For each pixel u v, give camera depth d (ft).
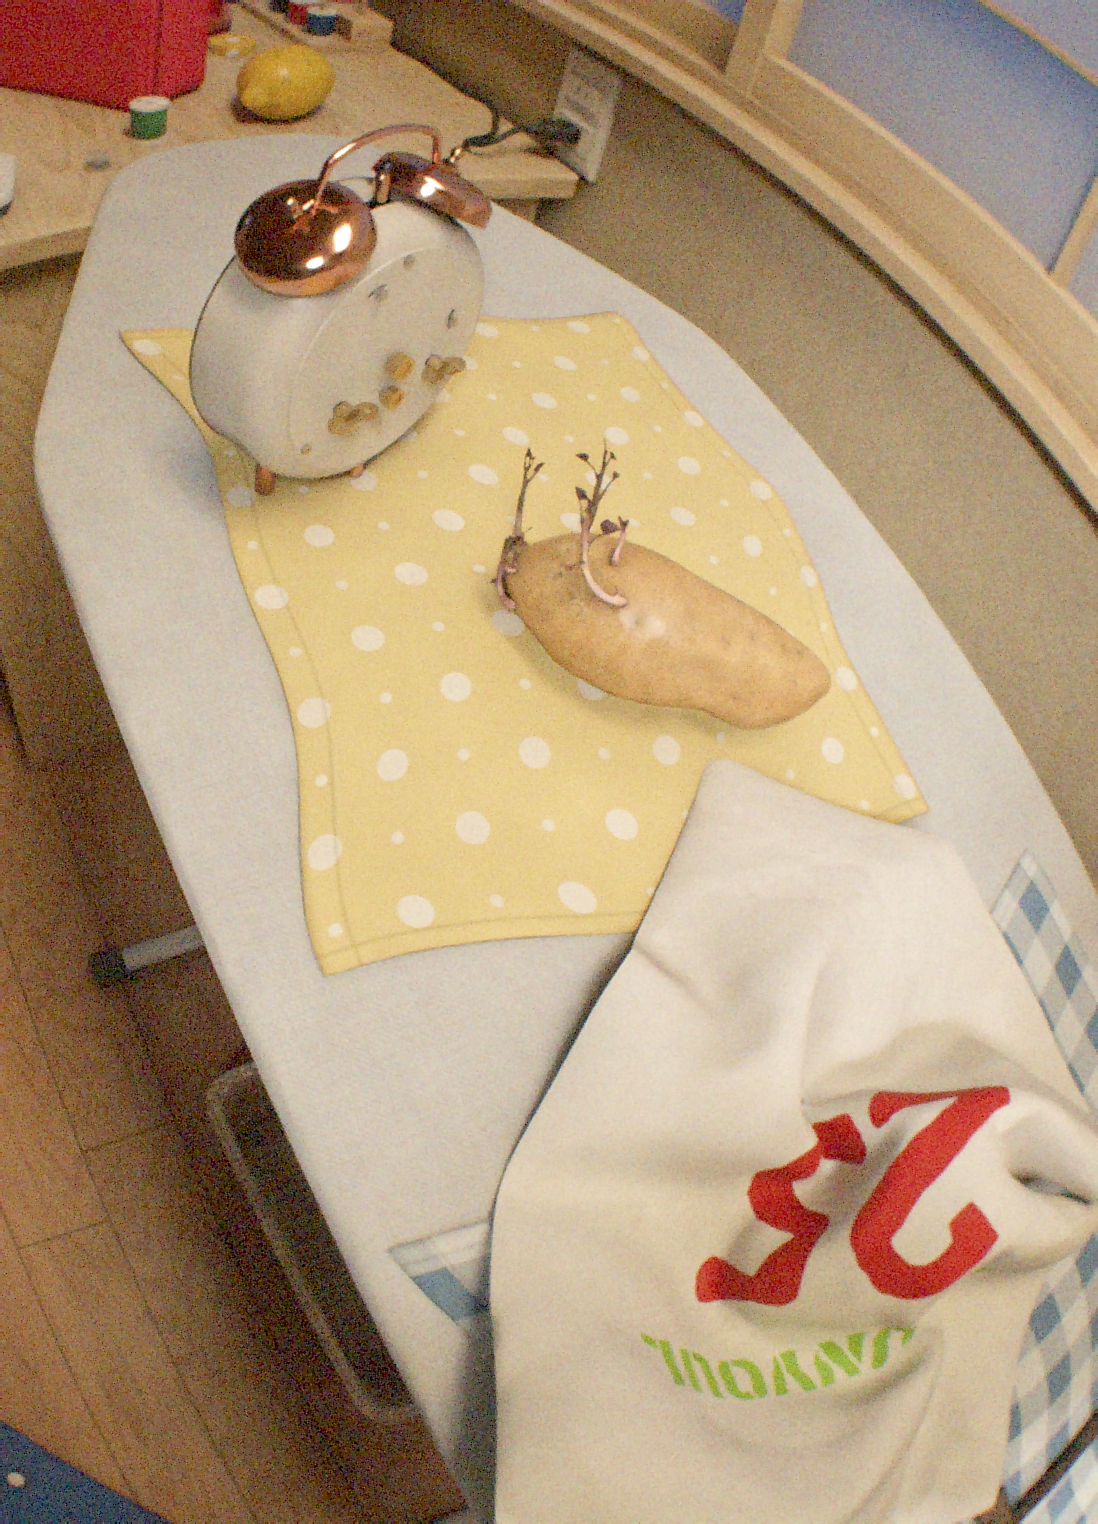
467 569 1.241
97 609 1.166
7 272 2.094
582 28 1.996
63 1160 3.292
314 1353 3.051
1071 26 0.851
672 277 2.290
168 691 1.118
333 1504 2.765
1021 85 1.093
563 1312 0.760
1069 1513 0.644
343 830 1.045
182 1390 2.938
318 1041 0.953
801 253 1.846
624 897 1.049
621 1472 0.615
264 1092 3.076
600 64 2.082
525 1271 0.810
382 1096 0.933
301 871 1.034
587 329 1.511
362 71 2.627
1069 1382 0.762
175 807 1.057
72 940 3.681
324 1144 0.908
